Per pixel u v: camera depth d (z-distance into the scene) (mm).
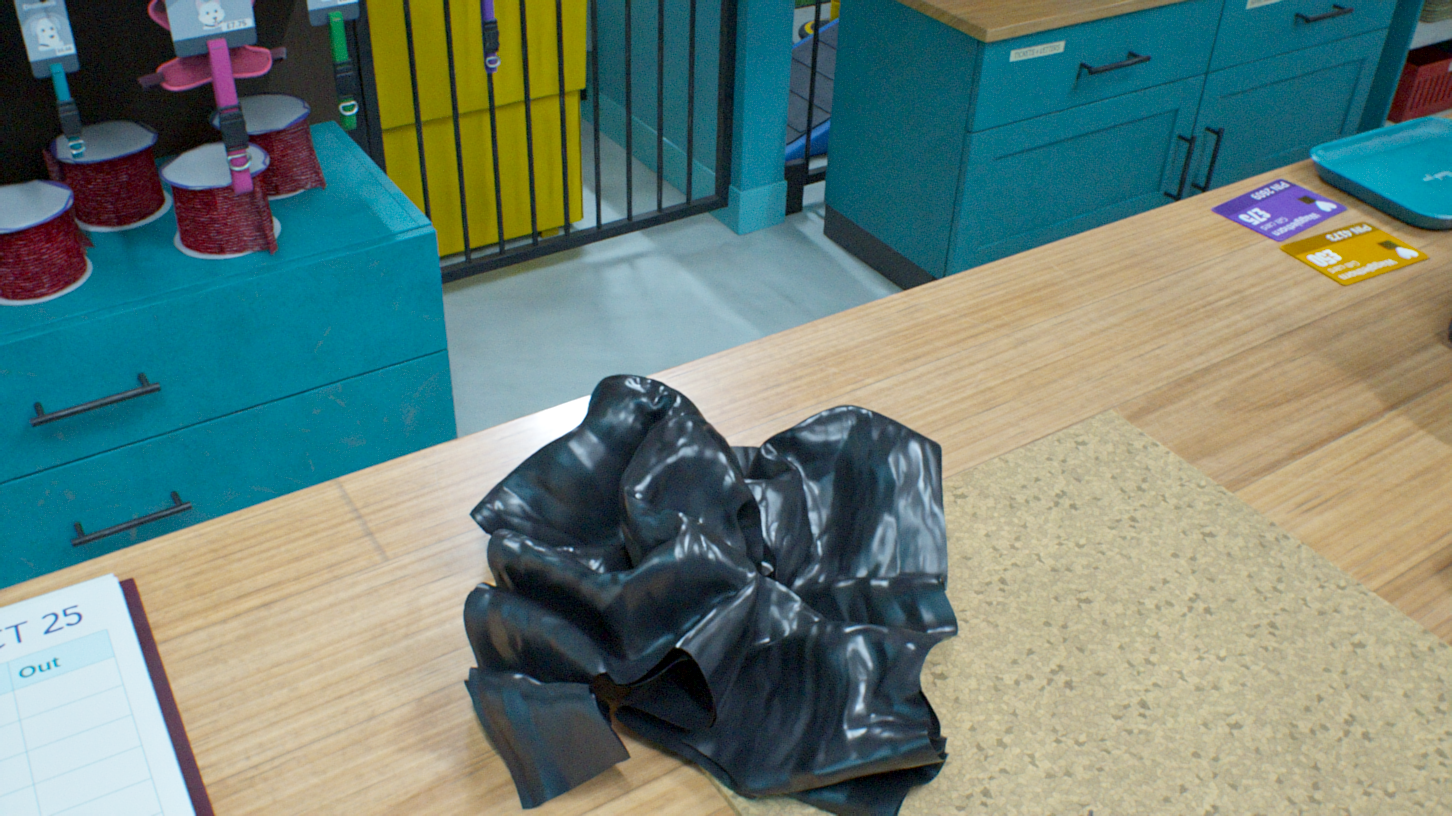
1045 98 2364
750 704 491
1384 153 942
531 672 496
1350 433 666
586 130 3188
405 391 1897
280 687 507
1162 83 2530
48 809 441
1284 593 561
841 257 2718
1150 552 581
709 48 2658
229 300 1670
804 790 463
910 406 673
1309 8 2672
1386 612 553
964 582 562
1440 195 888
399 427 1924
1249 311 761
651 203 2886
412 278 1805
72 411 1584
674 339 2446
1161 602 555
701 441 503
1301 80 2805
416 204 2527
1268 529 596
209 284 1656
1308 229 849
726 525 507
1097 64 2394
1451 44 3467
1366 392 697
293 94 2076
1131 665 525
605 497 554
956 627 498
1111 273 792
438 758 482
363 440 1900
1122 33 2388
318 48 2060
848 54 2532
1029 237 2547
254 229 1707
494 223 2645
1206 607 553
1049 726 498
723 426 654
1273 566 575
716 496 503
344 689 507
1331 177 895
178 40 1378
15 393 1573
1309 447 655
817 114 3122
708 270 2656
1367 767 485
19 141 1880
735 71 2602
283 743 485
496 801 468
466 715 499
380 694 506
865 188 2617
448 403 1951
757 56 2565
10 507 1645
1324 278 797
